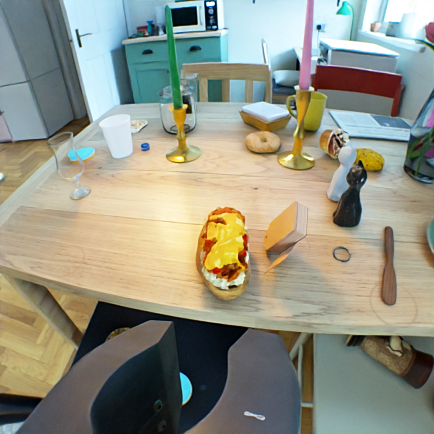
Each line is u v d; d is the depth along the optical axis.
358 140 0.692
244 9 2.132
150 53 2.150
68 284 0.383
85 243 0.447
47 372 0.930
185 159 0.631
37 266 0.410
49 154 2.474
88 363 0.085
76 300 1.209
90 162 0.669
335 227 0.444
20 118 2.602
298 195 0.516
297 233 0.343
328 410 0.456
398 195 0.501
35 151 2.579
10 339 1.034
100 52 2.097
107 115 0.941
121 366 0.087
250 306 0.345
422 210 0.461
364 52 1.214
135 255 0.423
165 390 0.112
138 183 0.577
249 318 0.336
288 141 0.691
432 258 0.372
